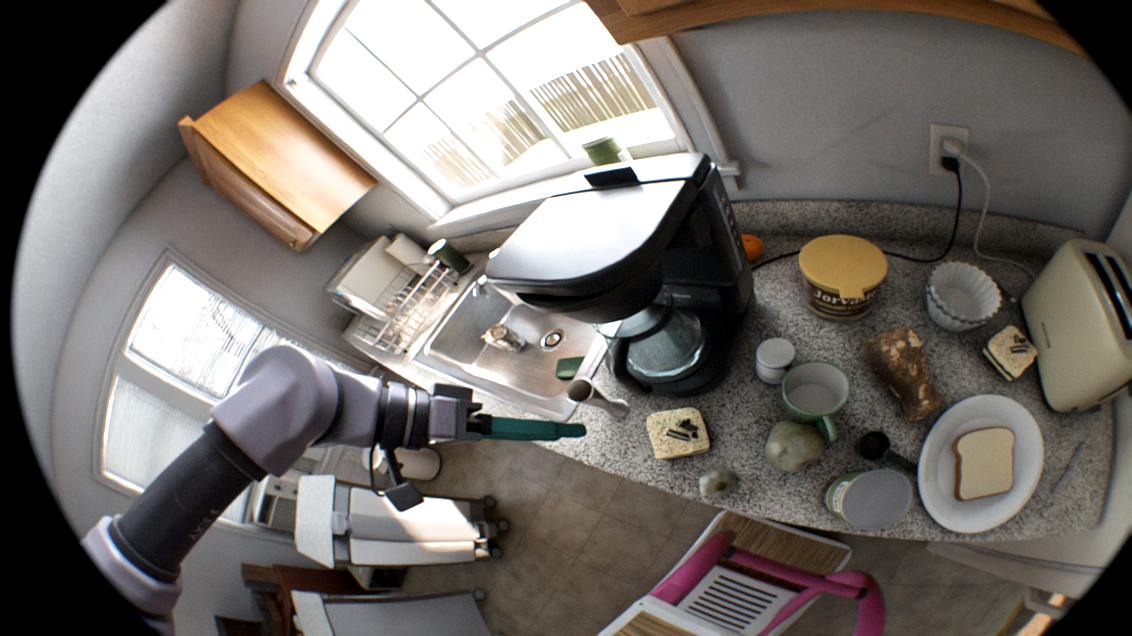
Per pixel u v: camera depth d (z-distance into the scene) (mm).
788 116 359
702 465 405
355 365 1564
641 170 329
